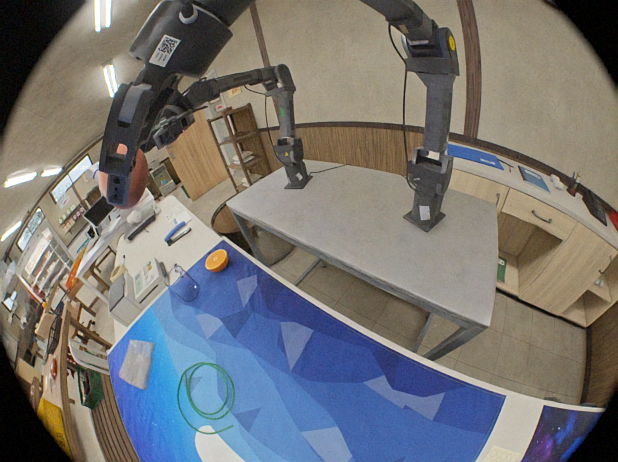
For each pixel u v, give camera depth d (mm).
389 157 1397
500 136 712
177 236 752
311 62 1143
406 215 459
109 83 793
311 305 367
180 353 304
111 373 225
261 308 377
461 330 294
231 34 74
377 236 430
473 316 244
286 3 727
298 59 1170
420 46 165
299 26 899
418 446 136
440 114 256
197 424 187
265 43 1153
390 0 85
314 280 1427
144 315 387
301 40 1007
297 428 195
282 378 265
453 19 370
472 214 422
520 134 595
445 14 371
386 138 1299
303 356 292
